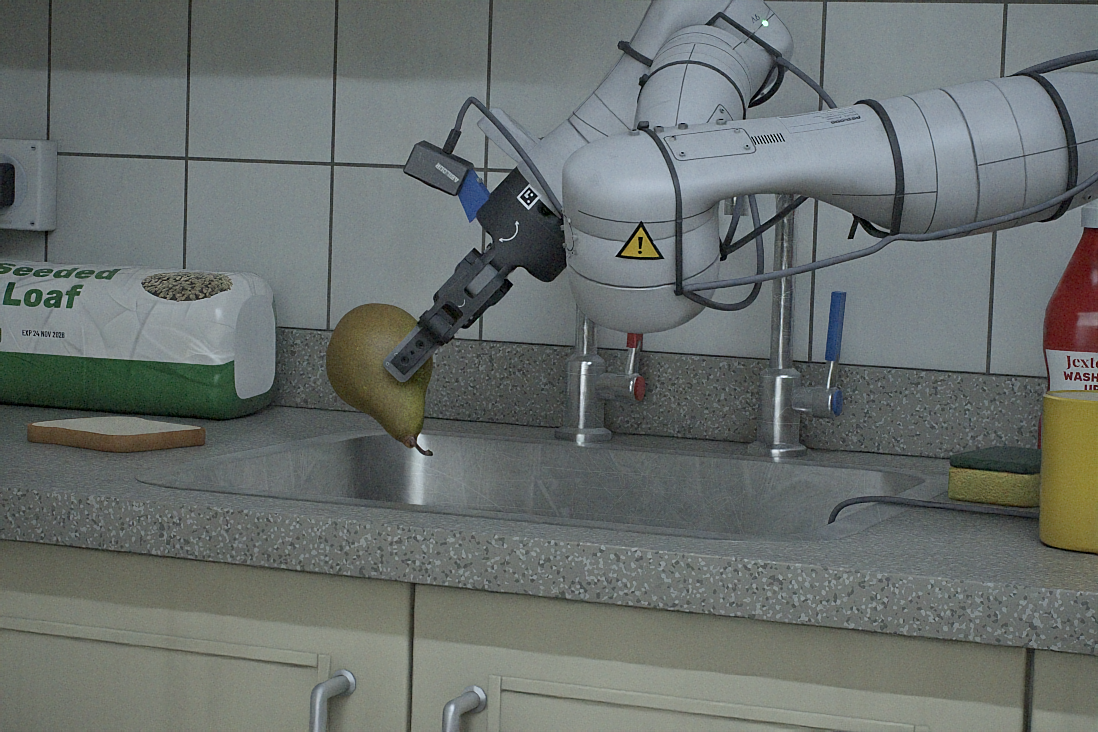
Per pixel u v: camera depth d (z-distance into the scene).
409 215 2.253
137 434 1.939
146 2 2.341
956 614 1.478
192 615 1.704
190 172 2.335
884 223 1.528
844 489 1.981
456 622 1.630
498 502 2.093
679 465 2.033
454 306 1.783
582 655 1.597
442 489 2.112
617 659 1.589
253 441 2.031
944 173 1.504
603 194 1.464
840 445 2.105
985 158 1.508
